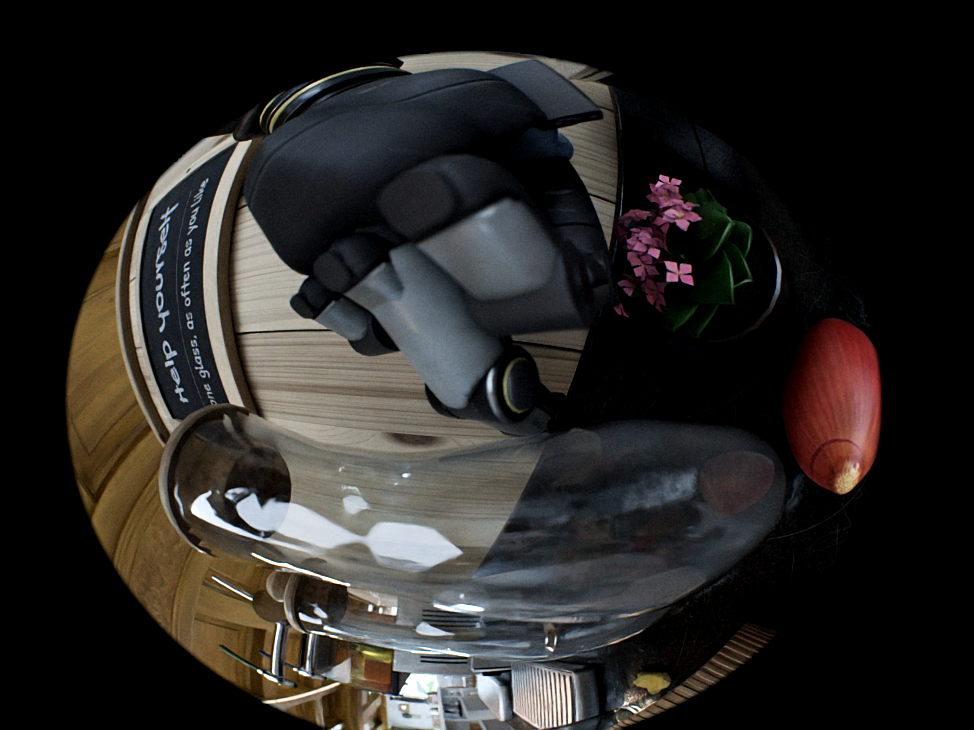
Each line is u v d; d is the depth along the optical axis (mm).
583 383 174
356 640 177
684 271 52
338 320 68
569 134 66
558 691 81
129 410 399
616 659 88
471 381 66
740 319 56
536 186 58
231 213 76
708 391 129
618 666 76
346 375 178
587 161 82
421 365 66
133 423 431
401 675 233
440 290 51
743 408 96
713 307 56
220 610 463
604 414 191
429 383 72
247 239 101
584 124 55
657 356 160
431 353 61
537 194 60
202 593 423
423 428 210
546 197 58
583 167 86
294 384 181
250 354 161
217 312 119
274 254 115
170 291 95
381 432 213
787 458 55
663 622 83
